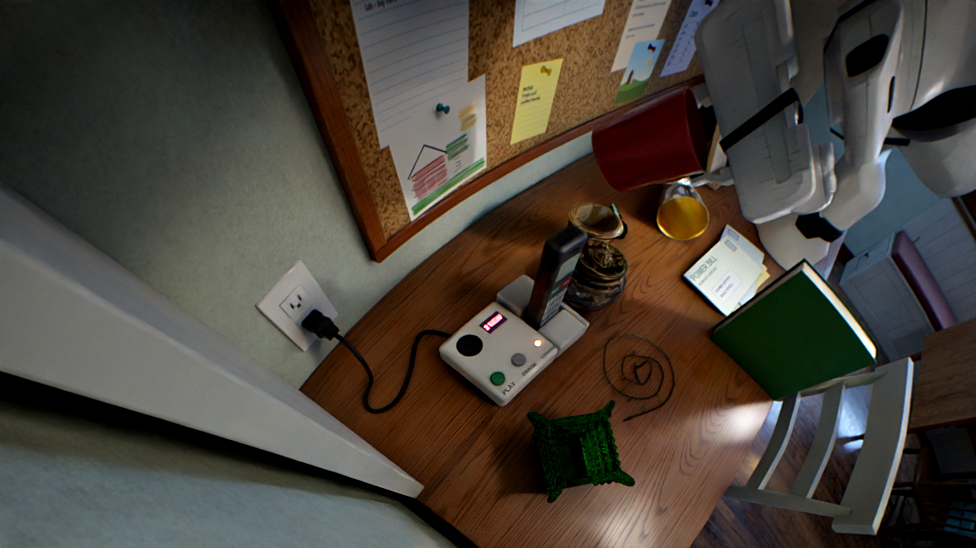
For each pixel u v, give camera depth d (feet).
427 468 1.317
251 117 0.264
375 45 0.252
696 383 1.364
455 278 1.236
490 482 1.341
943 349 2.449
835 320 0.742
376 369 1.258
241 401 0.242
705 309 1.329
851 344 0.767
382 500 1.178
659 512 1.406
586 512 1.381
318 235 0.693
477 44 0.342
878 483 1.068
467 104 0.521
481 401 1.307
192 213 0.346
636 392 1.348
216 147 0.270
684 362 1.350
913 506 4.553
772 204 0.486
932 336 2.691
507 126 0.694
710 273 1.271
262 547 0.295
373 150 0.516
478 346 1.168
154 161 0.212
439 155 0.672
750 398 1.392
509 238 1.226
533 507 1.363
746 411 1.397
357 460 0.592
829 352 0.884
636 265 1.282
